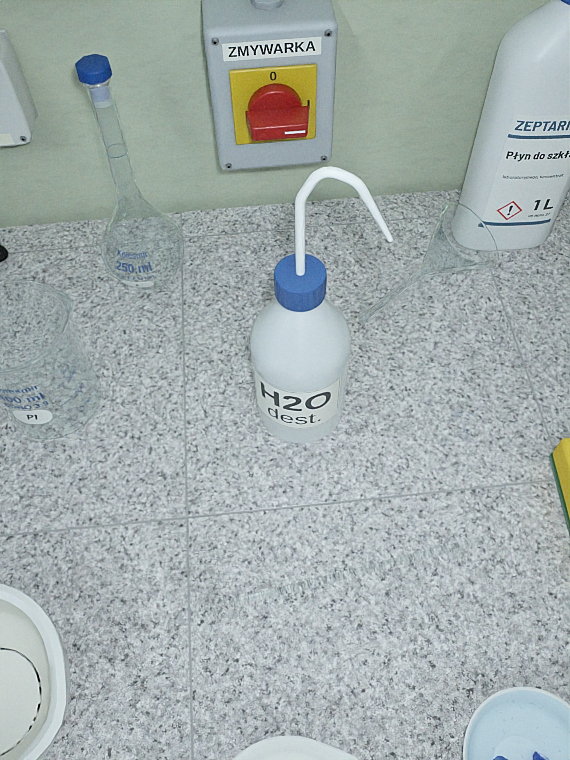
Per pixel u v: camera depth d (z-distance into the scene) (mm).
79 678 458
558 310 623
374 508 521
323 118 554
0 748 423
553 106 524
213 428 562
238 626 475
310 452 548
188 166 667
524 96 519
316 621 476
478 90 626
